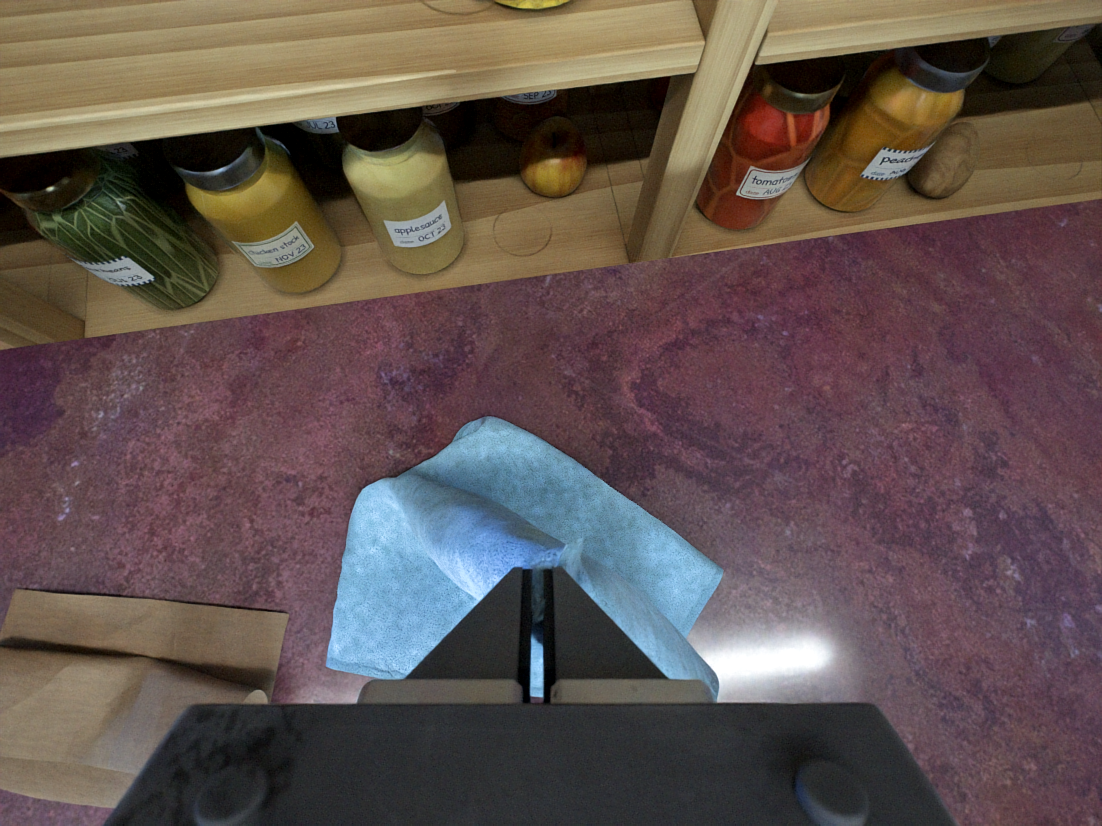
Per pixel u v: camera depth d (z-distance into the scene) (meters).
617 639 0.094
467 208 0.606
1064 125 0.651
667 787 0.052
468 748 0.055
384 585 0.295
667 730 0.057
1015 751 0.284
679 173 0.441
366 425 0.326
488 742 0.056
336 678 0.288
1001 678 0.294
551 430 0.327
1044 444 0.330
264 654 0.288
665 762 0.054
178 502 0.312
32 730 0.263
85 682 0.273
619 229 0.602
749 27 0.324
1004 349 0.346
